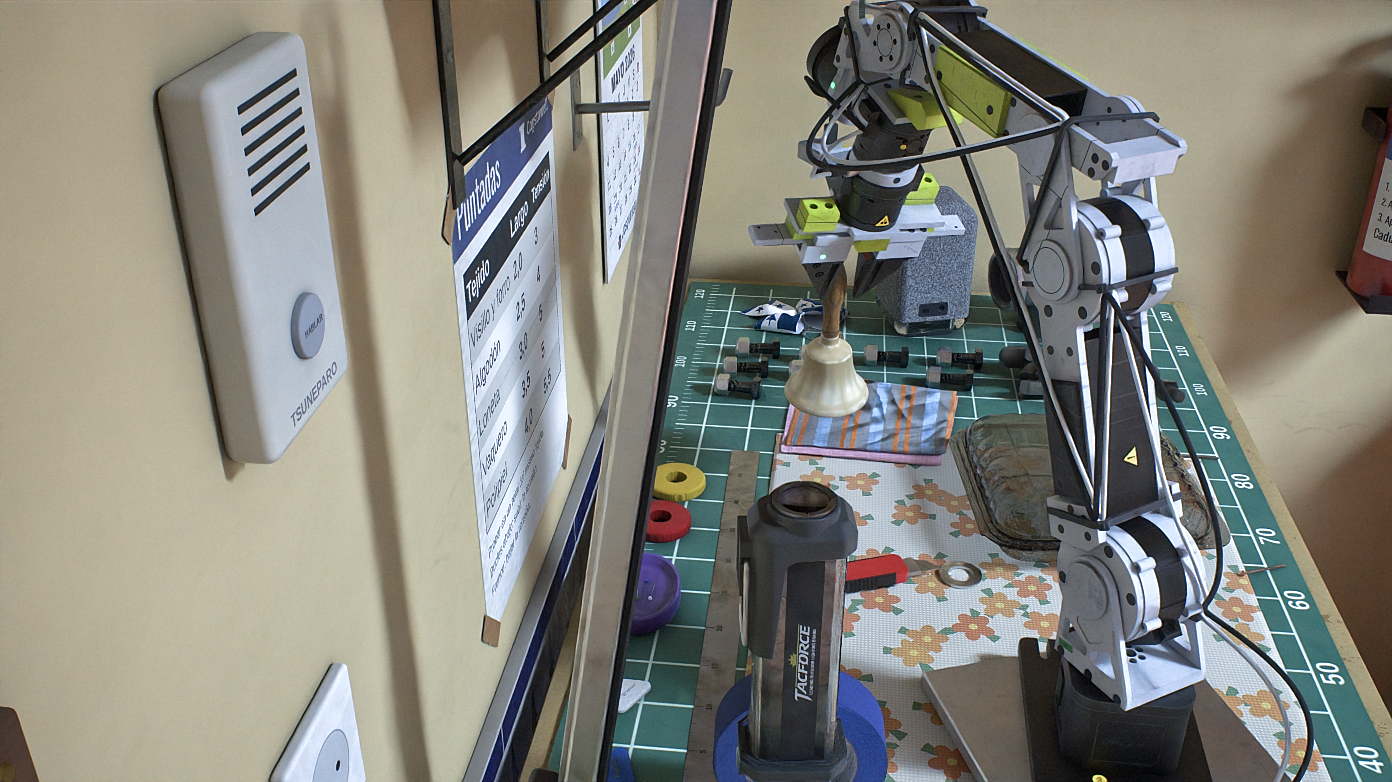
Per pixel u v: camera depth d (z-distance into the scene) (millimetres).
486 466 957
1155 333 1650
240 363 516
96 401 444
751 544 680
